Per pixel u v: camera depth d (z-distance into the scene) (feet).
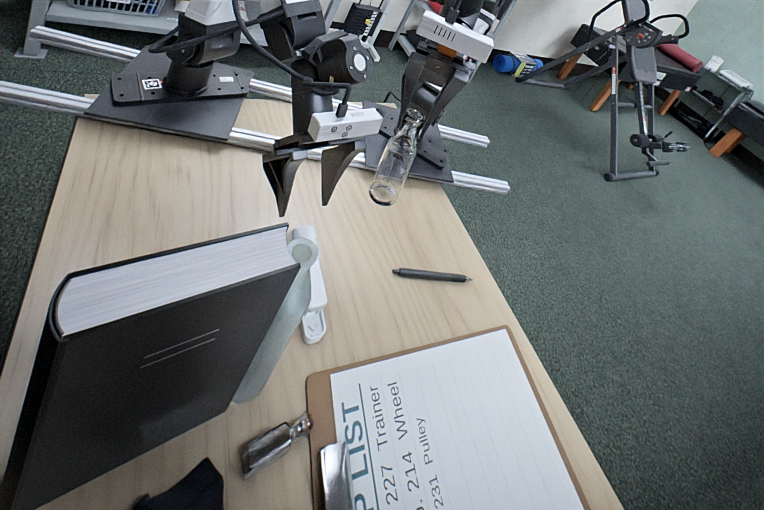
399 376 1.562
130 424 1.008
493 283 2.166
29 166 3.831
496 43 11.791
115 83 2.030
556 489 1.475
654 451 4.188
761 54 15.489
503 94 10.437
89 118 1.925
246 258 1.029
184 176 1.890
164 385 1.003
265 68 6.812
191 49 2.000
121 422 0.982
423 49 1.630
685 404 4.851
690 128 15.921
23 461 0.862
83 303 0.810
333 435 1.327
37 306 1.280
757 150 15.000
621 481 3.799
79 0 5.043
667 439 4.365
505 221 6.231
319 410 1.366
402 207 2.340
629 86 16.755
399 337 1.703
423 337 1.748
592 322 5.292
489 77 11.004
